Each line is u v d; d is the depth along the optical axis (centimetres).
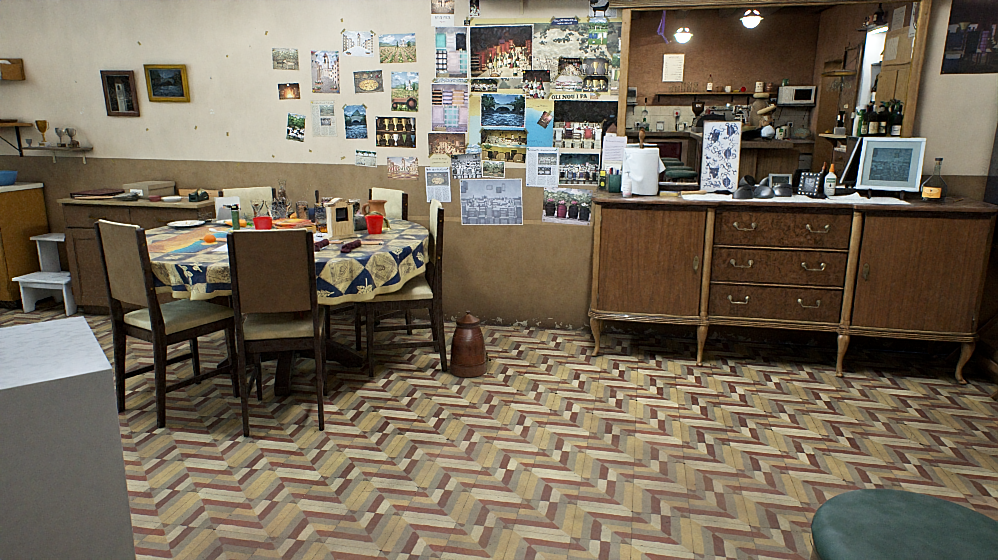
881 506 117.7
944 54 381.1
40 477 150.3
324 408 337.7
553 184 438.9
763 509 255.3
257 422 323.0
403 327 406.6
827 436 311.9
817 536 113.0
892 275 362.9
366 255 319.5
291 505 256.3
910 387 367.3
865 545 107.7
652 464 286.2
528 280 456.8
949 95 385.1
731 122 403.4
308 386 364.1
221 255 318.1
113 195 473.3
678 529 242.7
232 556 227.9
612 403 344.4
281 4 447.5
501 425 320.2
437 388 361.7
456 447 299.5
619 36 411.2
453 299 470.4
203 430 315.2
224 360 378.6
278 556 227.7
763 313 384.4
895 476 279.1
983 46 376.9
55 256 512.8
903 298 364.3
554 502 258.4
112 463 158.0
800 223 369.9
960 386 369.2
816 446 302.6
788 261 375.5
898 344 420.0
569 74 421.6
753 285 382.0
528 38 421.7
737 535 239.7
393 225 400.1
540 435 310.6
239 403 343.4
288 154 470.1
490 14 423.1
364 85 448.7
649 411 335.7
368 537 237.4
